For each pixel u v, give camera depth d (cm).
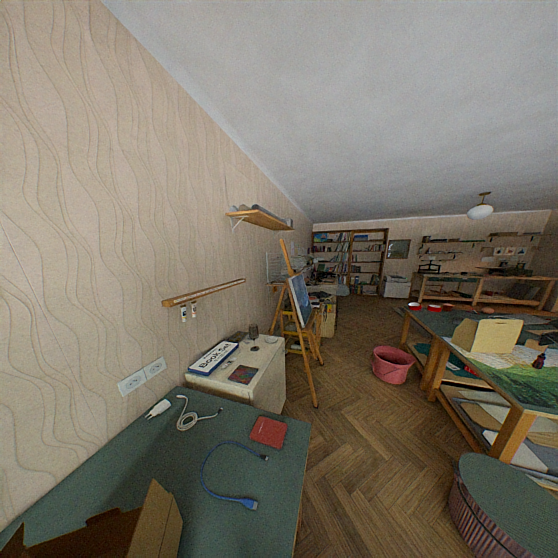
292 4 53.3
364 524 75.1
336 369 174.0
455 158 144.3
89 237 50.8
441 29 59.8
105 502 43.1
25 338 41.4
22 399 41.5
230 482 46.5
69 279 47.5
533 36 62.1
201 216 91.2
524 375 84.4
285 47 64.5
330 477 90.9
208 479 47.2
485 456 78.3
